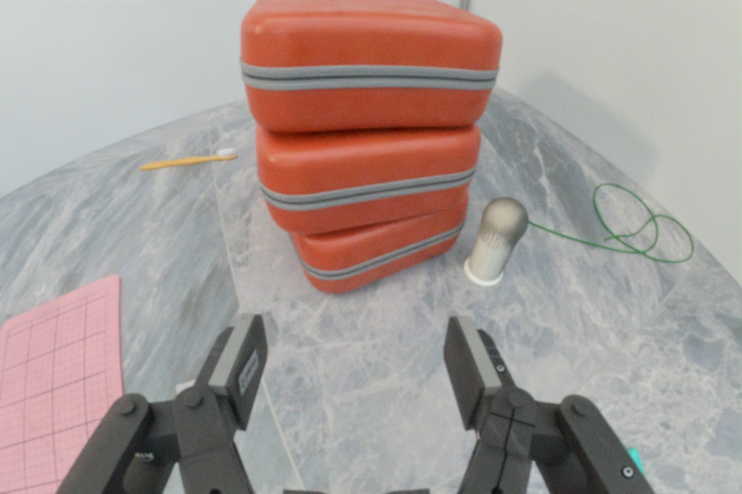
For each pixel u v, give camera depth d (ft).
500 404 0.252
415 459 0.751
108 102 1.565
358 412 0.834
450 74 0.633
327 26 0.517
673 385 0.832
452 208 1.010
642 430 0.750
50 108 1.348
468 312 1.049
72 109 1.446
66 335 0.882
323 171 0.702
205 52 1.702
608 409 0.810
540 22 1.728
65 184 1.486
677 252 1.239
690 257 1.210
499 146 1.715
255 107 0.629
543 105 2.007
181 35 1.551
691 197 1.274
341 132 0.734
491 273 1.072
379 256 0.981
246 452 0.739
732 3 0.713
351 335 0.989
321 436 0.785
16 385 0.712
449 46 0.590
